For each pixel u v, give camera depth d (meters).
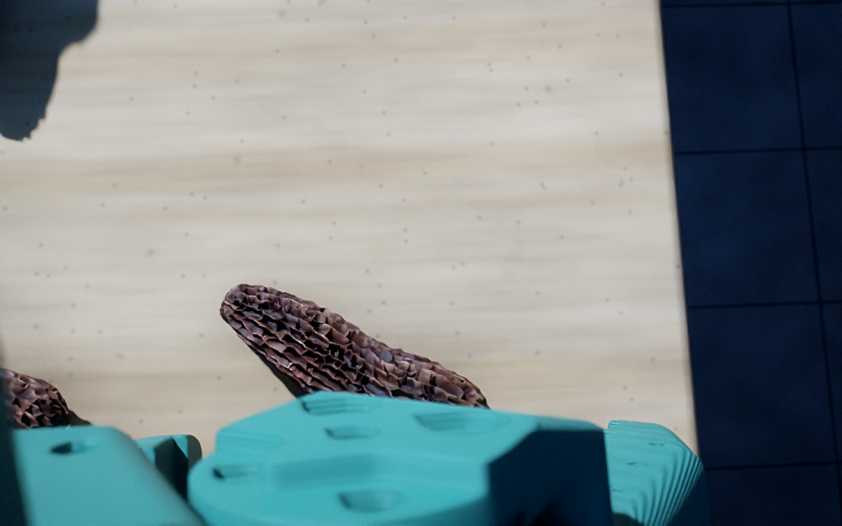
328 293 0.162
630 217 0.166
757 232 1.028
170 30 0.168
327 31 0.169
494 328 0.163
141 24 0.168
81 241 0.162
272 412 0.054
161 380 0.159
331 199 0.165
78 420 0.158
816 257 1.027
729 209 1.031
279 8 0.170
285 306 0.150
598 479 0.056
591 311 0.164
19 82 0.166
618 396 0.162
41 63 0.167
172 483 0.115
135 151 0.165
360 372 0.146
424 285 0.163
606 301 0.164
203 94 0.167
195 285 0.162
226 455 0.050
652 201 0.167
